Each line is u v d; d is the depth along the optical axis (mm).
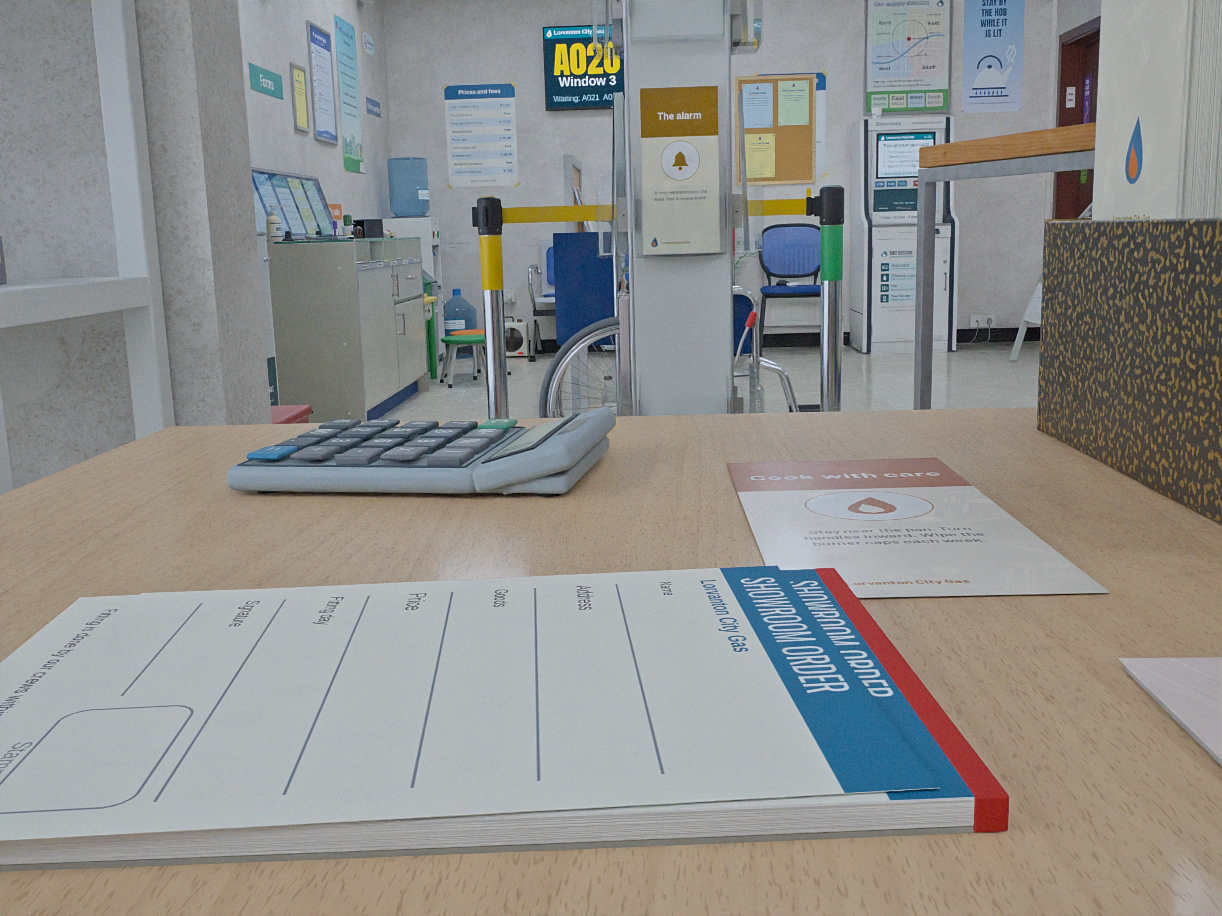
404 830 217
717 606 329
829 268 3463
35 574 414
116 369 1282
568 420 577
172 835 216
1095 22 7358
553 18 8266
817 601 333
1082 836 218
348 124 7299
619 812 218
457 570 404
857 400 5916
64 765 242
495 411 3587
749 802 220
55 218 1254
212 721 261
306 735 253
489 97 8383
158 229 1251
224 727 258
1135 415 507
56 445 1301
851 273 8398
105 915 202
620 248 1600
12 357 1284
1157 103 519
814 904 199
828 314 3490
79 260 1261
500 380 3571
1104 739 258
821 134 8333
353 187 7396
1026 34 8152
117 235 1208
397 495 524
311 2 6558
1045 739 259
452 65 8354
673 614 324
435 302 7856
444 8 8284
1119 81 561
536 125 8407
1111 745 255
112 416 1292
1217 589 359
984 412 702
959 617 341
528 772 233
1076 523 441
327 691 276
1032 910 195
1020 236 8408
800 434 647
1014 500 480
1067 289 588
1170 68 505
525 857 217
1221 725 257
